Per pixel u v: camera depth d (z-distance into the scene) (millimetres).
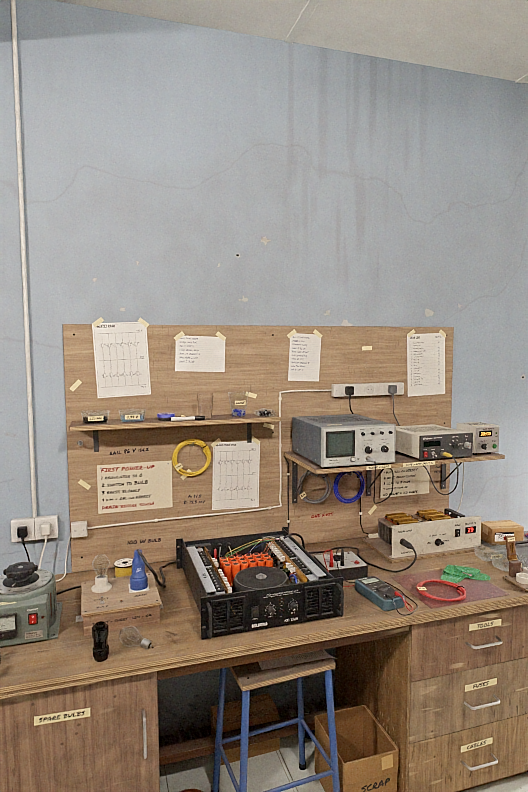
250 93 2320
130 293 2240
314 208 2450
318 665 1898
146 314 2266
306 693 2646
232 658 1744
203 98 2262
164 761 2112
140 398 2269
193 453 2357
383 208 2553
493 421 2846
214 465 2389
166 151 2236
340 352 2527
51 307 2153
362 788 1987
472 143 2668
